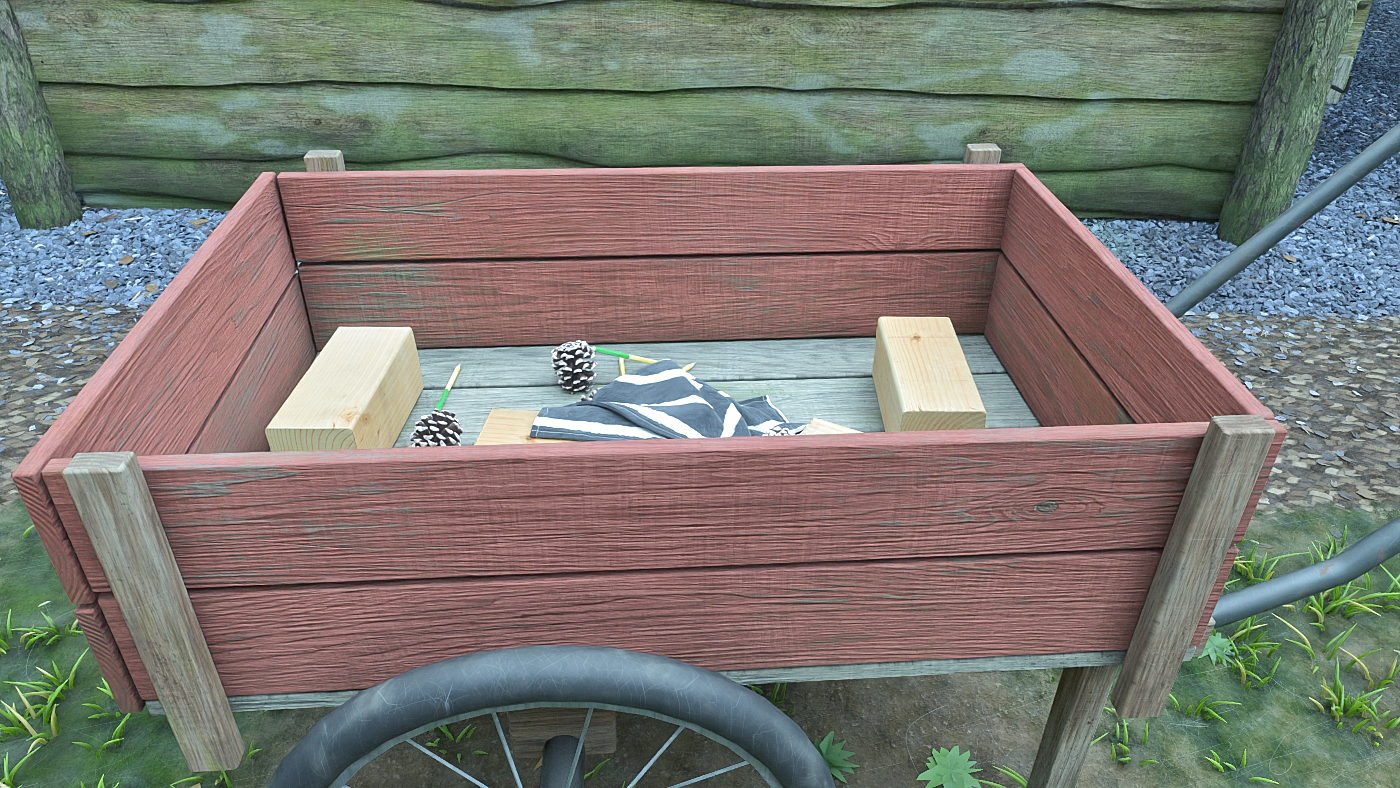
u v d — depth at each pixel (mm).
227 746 801
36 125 2434
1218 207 2676
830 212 1220
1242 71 2465
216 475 682
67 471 645
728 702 750
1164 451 741
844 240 1242
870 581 790
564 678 716
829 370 1255
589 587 769
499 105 2495
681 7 2374
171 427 870
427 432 1047
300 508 704
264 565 730
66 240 2481
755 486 727
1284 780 1219
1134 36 2420
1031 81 2470
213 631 762
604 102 2494
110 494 655
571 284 1244
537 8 2371
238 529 709
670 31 2400
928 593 803
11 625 1396
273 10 2365
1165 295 2344
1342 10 2254
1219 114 2529
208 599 744
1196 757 1246
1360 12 2399
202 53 2412
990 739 1263
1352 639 1416
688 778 1205
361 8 2365
